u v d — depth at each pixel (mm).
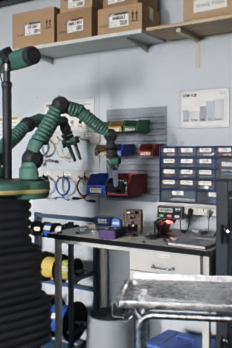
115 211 3269
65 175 3471
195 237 2581
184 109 2979
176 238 2562
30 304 2516
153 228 3005
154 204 3109
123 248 2603
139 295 1551
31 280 2498
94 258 3297
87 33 3010
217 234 2298
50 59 3500
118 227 2727
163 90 3060
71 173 3443
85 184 3398
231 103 2826
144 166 3140
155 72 3088
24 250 2460
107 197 3289
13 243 2398
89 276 3226
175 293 1573
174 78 3018
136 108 3164
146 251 2496
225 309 1387
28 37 3265
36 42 3232
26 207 2452
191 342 2683
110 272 3300
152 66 3098
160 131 3074
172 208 2799
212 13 2627
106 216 3135
